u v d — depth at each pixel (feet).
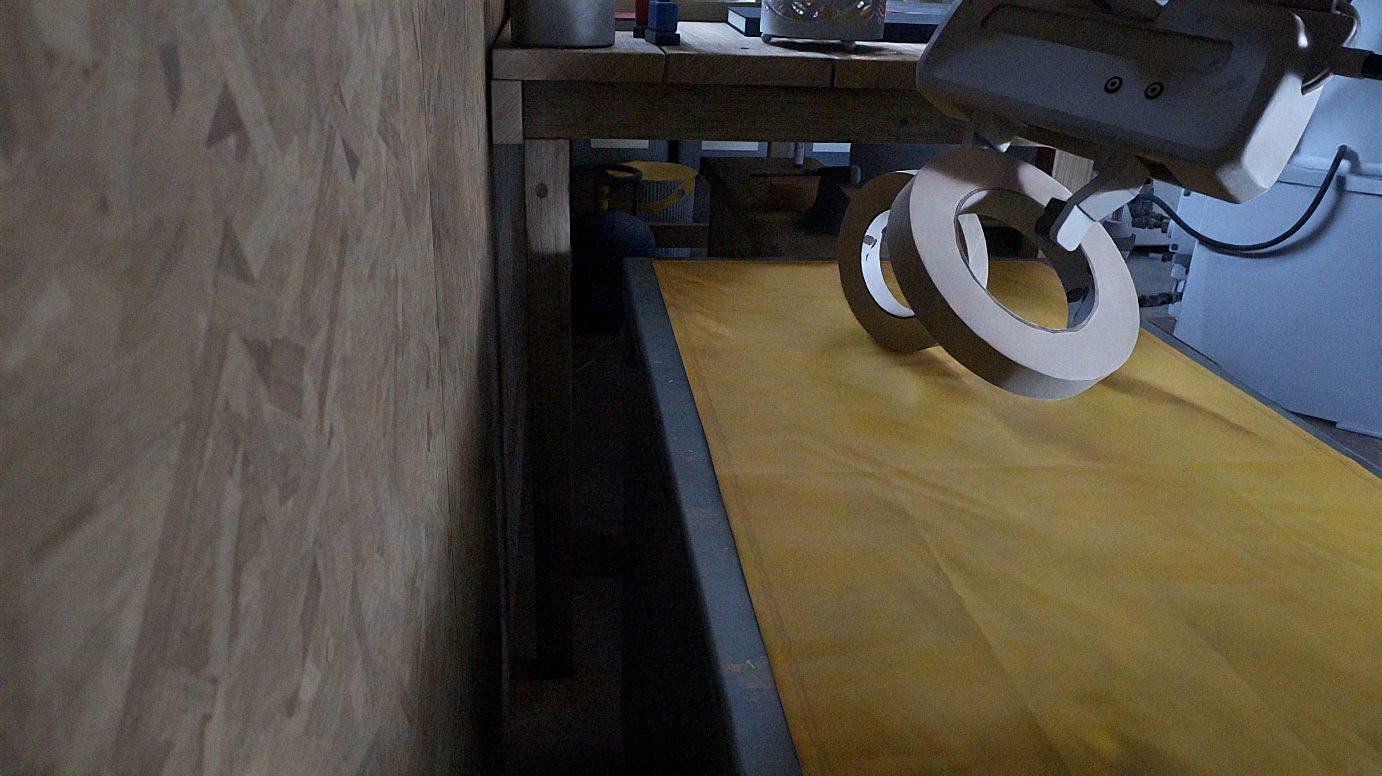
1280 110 1.359
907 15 4.351
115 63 0.487
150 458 0.522
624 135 3.350
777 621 1.447
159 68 0.541
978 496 1.807
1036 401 2.203
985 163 1.612
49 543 0.418
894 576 1.564
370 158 1.155
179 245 0.566
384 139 1.252
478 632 2.569
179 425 0.563
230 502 0.648
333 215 0.959
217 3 0.636
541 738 3.862
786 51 3.325
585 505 5.475
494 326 3.389
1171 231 7.439
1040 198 1.627
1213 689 1.346
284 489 0.775
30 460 0.403
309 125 0.870
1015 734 1.254
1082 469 1.912
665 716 2.118
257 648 0.701
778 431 2.016
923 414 2.118
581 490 5.624
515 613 4.568
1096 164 1.532
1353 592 1.572
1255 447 2.033
